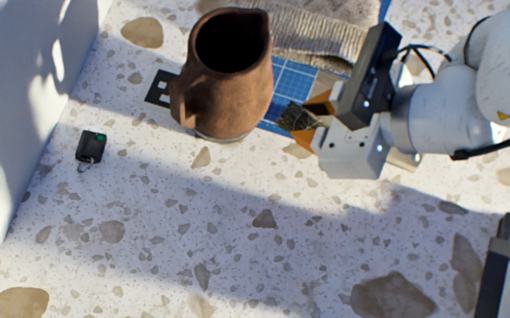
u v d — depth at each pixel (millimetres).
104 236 1204
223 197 1224
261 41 1133
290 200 1219
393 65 1002
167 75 1311
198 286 1169
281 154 1250
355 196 1219
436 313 1145
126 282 1175
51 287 1174
